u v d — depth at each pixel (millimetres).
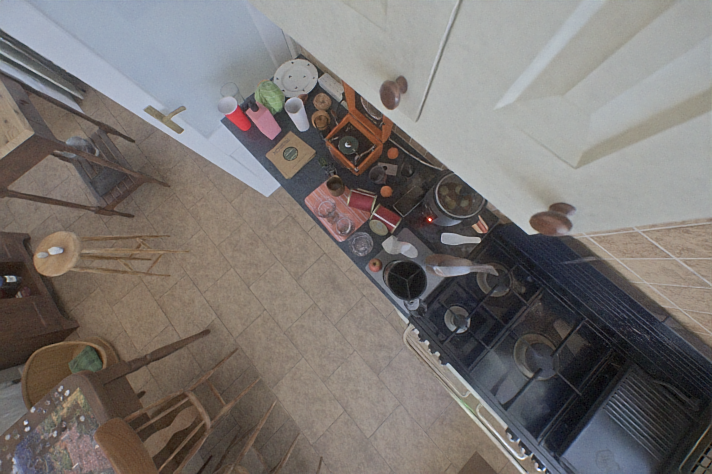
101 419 839
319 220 788
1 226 1931
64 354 1588
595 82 135
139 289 1721
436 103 245
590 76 135
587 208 200
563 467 606
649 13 105
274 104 817
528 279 714
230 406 1253
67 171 2004
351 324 1557
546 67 154
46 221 1910
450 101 229
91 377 890
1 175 1142
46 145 1170
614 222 191
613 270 538
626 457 555
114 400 930
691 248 379
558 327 679
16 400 1390
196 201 1847
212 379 1546
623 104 135
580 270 580
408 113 296
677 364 561
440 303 717
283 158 836
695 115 116
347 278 1626
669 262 424
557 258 615
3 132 1070
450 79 210
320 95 866
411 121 330
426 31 193
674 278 439
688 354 512
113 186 1644
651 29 107
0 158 1073
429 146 341
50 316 1600
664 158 137
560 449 569
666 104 124
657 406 571
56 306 1670
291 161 831
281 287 1646
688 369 542
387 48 241
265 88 780
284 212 1771
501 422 750
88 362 1556
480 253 717
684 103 120
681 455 561
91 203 1920
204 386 1540
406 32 209
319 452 1409
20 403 1393
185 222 1814
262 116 755
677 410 566
